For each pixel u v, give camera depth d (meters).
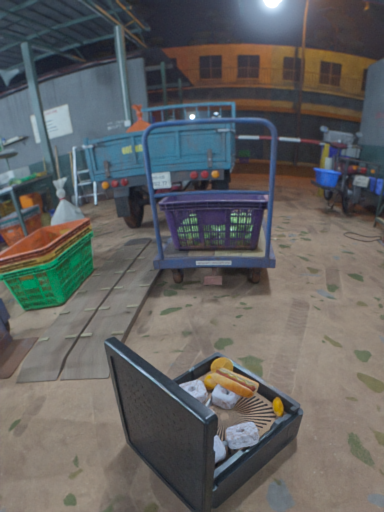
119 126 3.479
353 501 0.887
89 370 1.250
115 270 1.916
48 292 1.586
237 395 0.955
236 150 12.021
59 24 1.475
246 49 7.480
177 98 9.539
